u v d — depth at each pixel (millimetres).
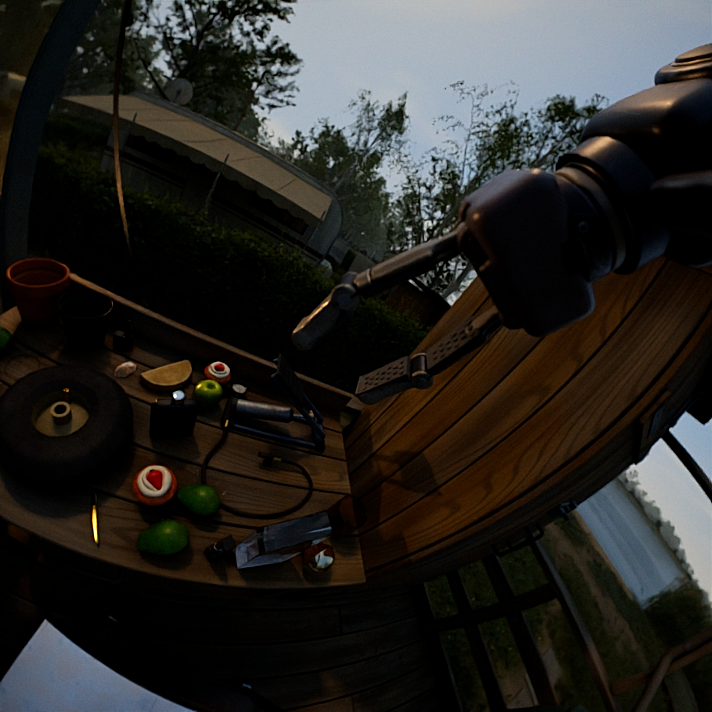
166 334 574
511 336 477
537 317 67
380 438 726
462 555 583
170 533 269
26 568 303
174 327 568
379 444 718
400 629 936
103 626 284
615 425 255
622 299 291
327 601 926
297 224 4557
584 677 989
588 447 287
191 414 423
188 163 3462
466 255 68
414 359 119
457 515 414
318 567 359
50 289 324
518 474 355
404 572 560
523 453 364
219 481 432
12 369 258
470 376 535
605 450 274
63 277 384
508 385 442
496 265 63
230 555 335
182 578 262
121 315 514
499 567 890
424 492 506
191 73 4546
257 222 4408
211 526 356
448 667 739
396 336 3435
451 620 888
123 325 531
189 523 336
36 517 171
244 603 744
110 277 2169
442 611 1480
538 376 394
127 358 496
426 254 73
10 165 181
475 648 721
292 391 530
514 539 721
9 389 201
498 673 1078
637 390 240
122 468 326
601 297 326
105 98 1792
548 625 1732
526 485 335
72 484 224
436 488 487
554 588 631
